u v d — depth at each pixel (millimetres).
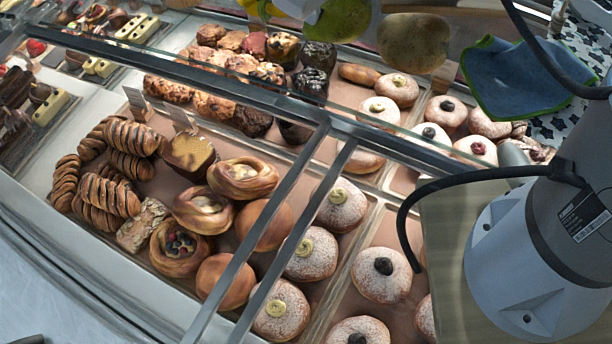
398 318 555
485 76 424
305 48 761
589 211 171
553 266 218
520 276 242
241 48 847
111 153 664
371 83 786
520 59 401
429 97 784
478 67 431
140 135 631
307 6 318
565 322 242
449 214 328
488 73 426
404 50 389
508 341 278
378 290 528
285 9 329
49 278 424
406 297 542
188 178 657
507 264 250
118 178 637
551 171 177
